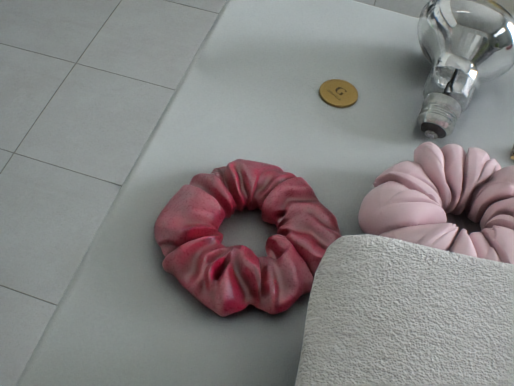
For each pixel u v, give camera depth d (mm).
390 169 490
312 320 358
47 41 1878
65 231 1533
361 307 357
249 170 498
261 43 609
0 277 1451
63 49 1864
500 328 352
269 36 615
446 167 497
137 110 1756
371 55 612
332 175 530
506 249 448
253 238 492
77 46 1875
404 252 377
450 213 519
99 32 1914
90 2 1986
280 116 561
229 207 487
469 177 491
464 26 545
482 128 573
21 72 1803
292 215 483
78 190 1599
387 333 346
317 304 362
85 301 452
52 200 1577
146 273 468
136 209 497
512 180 484
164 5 2001
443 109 544
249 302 452
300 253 467
